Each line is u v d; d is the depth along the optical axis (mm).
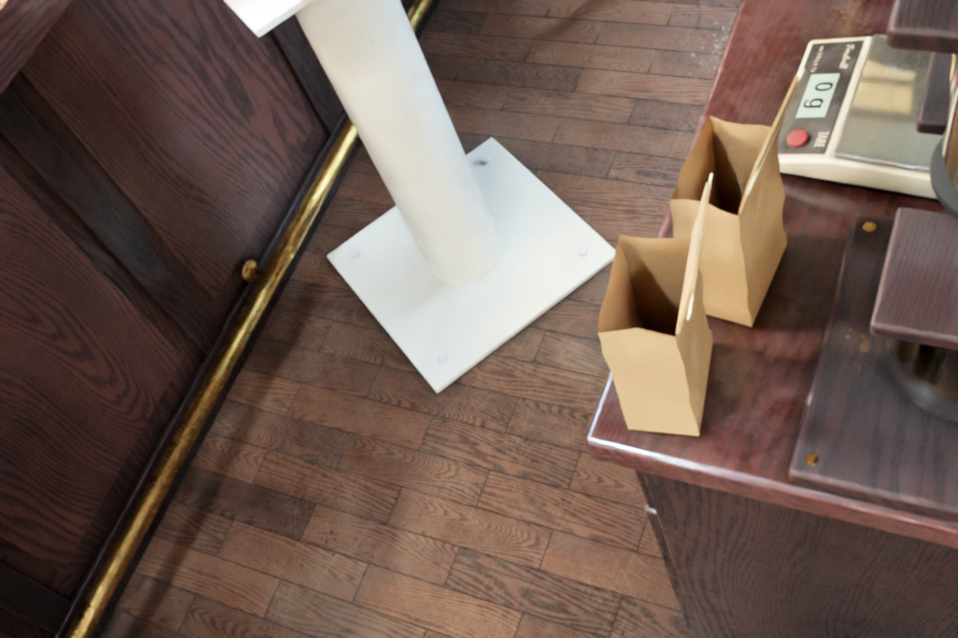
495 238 2130
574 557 1800
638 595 1736
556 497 1868
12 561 1743
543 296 2089
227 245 2100
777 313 857
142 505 1821
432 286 2175
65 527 1832
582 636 1724
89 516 1881
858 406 774
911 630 959
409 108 1753
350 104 1746
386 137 1792
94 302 1803
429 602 1824
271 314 2265
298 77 2210
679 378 747
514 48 2515
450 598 1818
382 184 2386
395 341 2129
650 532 1789
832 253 874
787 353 836
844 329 810
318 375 2146
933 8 398
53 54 1630
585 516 1835
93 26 1692
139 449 1981
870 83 907
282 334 2228
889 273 585
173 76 1878
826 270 867
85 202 1739
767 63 1005
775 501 799
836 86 928
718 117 984
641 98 2324
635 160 2233
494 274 2150
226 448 2108
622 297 786
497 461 1936
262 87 2111
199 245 2024
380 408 2064
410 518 1920
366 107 1734
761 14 1041
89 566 1912
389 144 1806
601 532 1811
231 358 1956
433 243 2042
